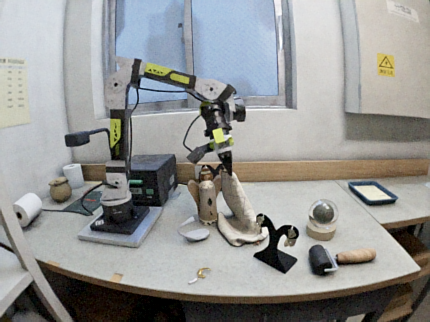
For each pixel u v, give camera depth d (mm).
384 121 826
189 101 990
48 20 695
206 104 575
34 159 744
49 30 724
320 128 868
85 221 613
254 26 875
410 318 744
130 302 815
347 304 365
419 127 809
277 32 866
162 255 474
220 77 955
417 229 959
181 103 1019
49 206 703
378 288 333
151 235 556
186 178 949
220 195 807
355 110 739
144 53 969
